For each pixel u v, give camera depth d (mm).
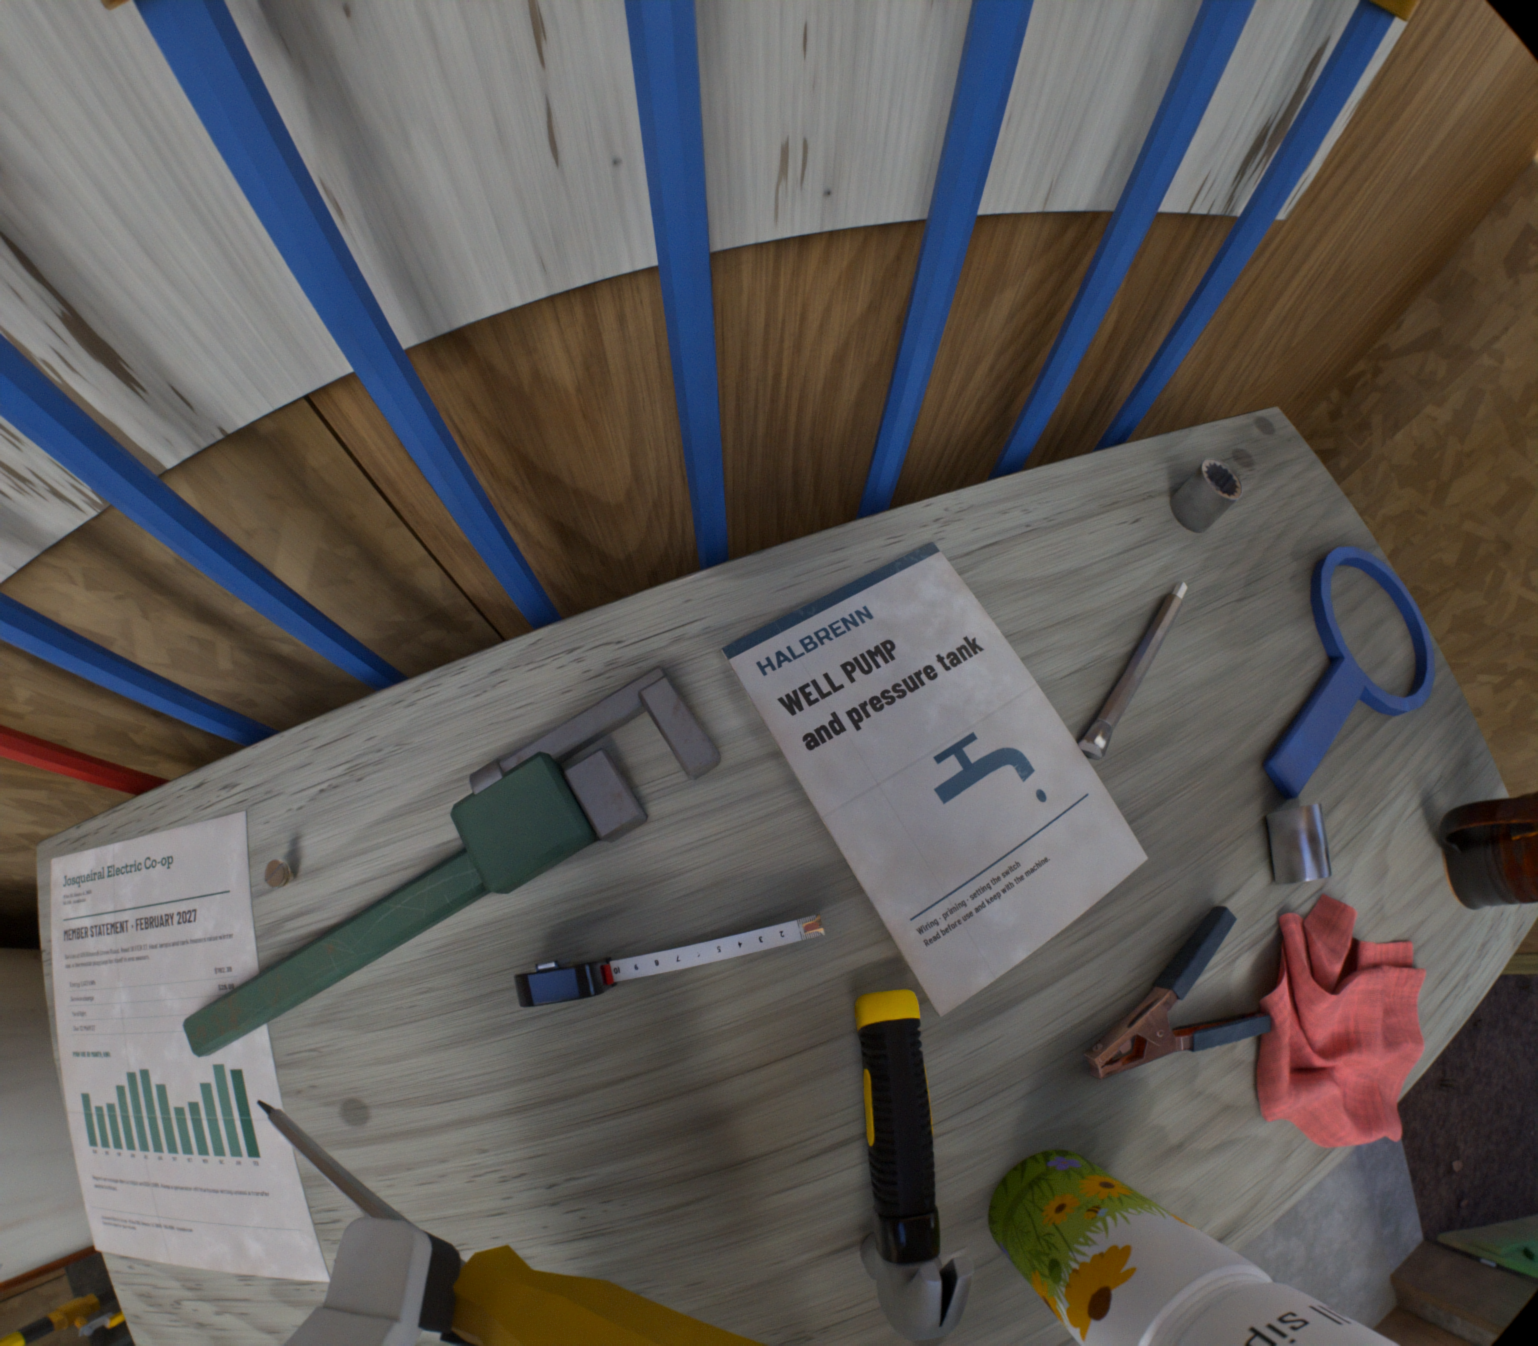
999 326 379
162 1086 236
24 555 199
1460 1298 482
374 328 173
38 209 100
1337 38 161
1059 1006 261
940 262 234
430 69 134
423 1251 72
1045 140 226
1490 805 222
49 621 205
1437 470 539
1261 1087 227
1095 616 335
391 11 112
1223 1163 220
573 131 175
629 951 277
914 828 292
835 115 198
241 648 377
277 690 443
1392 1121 202
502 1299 72
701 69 167
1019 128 218
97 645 237
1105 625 333
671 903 285
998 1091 247
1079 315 298
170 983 259
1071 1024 257
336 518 322
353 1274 66
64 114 84
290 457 269
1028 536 355
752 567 348
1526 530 435
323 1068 250
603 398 331
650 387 337
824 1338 202
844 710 314
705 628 335
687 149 157
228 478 258
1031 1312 201
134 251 133
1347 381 628
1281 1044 220
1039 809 293
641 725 317
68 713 330
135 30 78
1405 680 316
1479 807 229
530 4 127
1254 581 344
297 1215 217
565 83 157
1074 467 375
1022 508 362
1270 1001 231
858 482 510
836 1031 262
